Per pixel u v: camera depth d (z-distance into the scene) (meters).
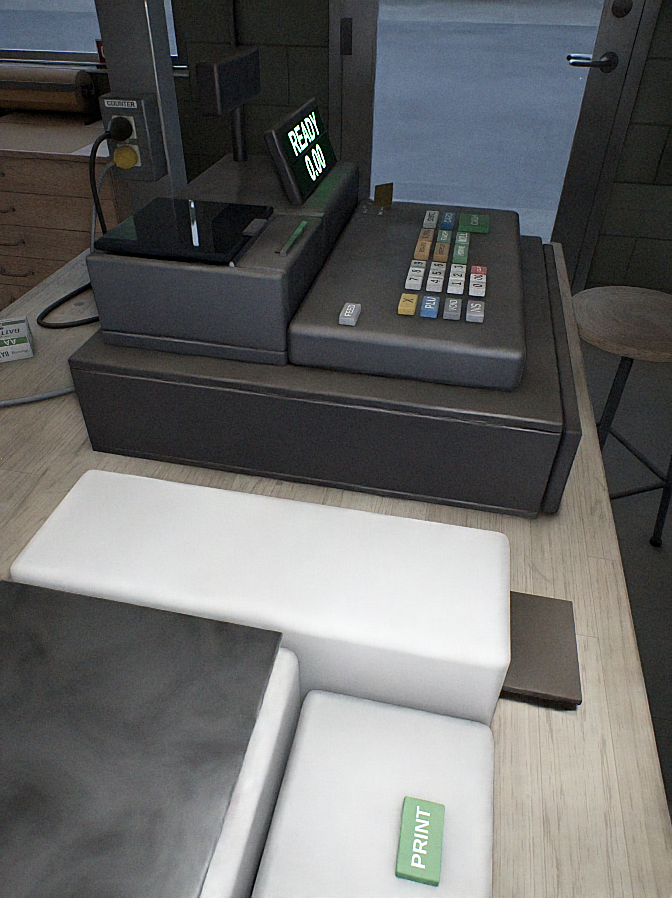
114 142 0.961
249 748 0.301
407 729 0.345
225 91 0.654
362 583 0.360
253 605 0.348
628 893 0.337
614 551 0.528
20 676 0.311
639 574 1.695
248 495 0.417
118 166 0.946
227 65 0.650
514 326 0.523
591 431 0.658
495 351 0.496
